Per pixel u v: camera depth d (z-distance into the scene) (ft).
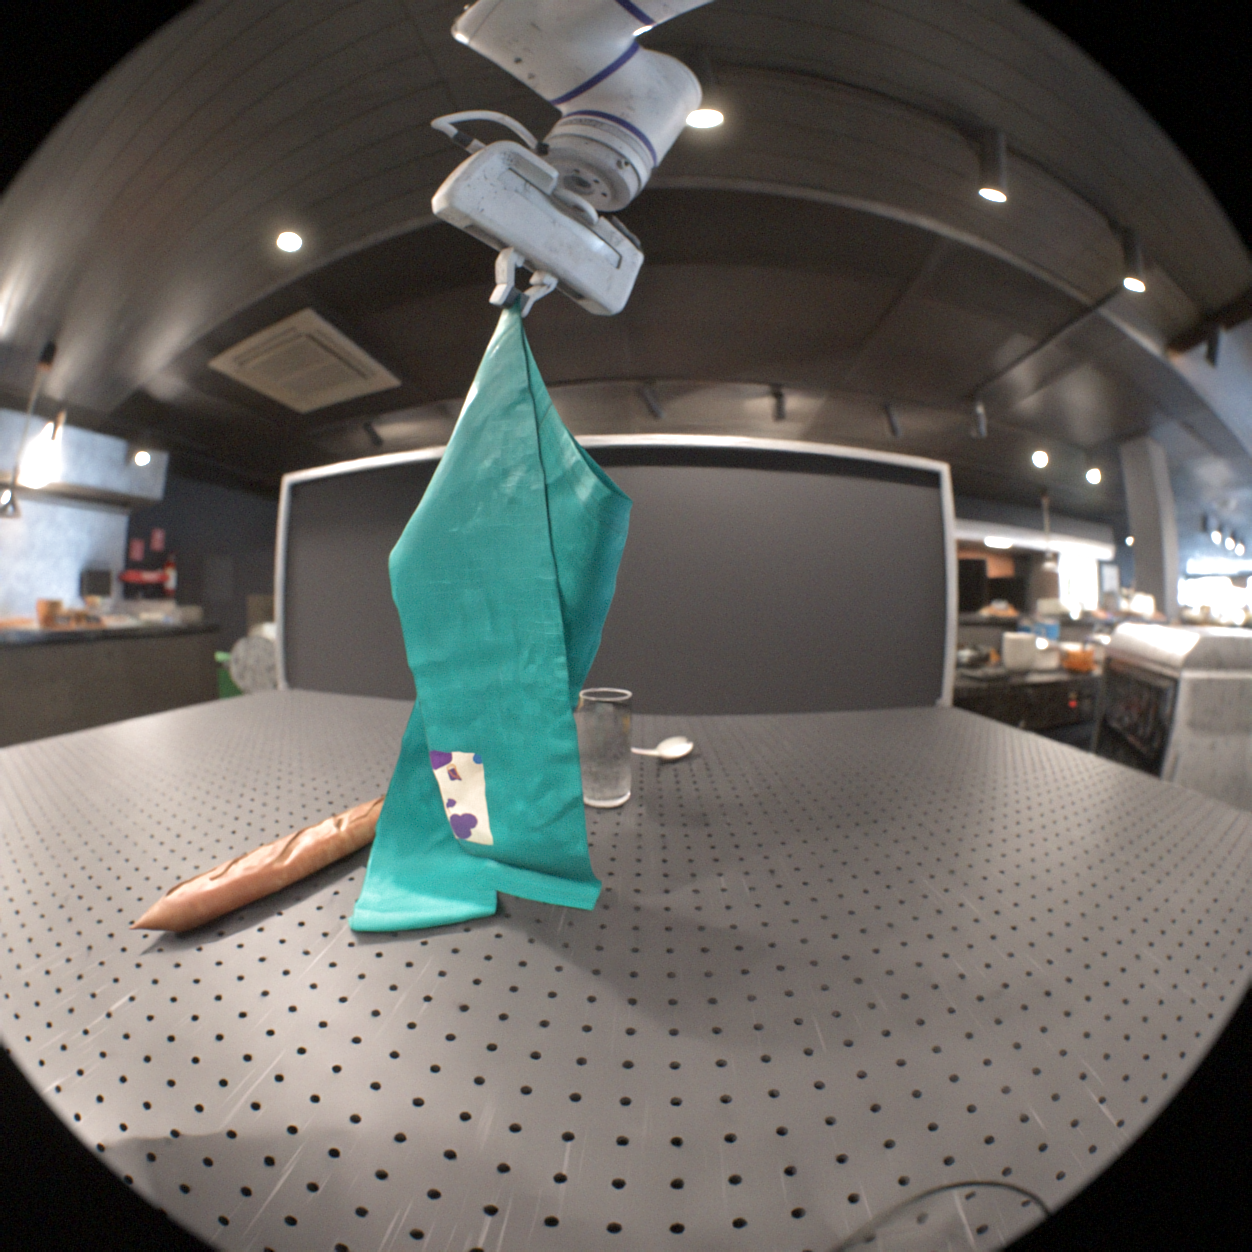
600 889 1.050
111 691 4.123
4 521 3.163
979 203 2.109
